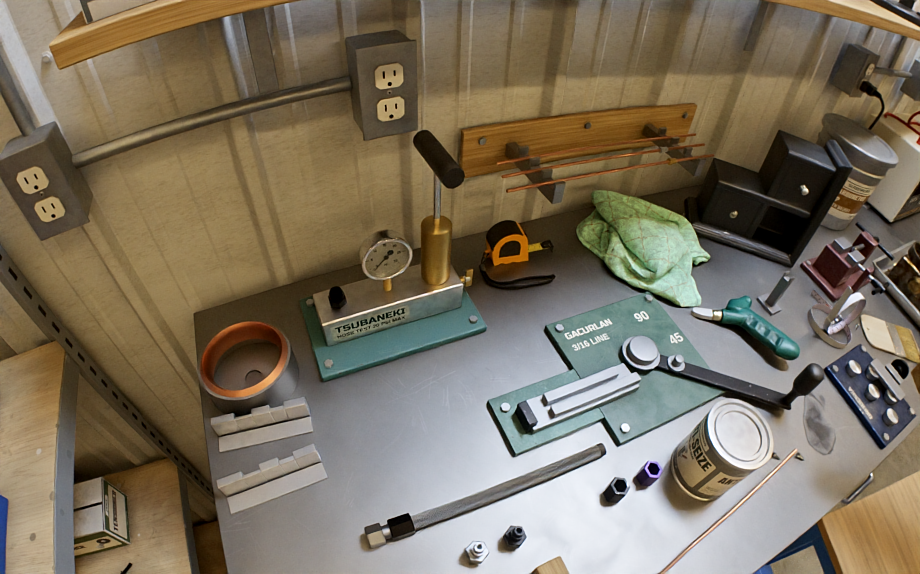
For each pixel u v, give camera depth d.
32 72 0.382
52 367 0.603
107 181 0.520
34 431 0.539
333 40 0.497
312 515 0.521
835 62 0.743
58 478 0.507
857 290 0.668
